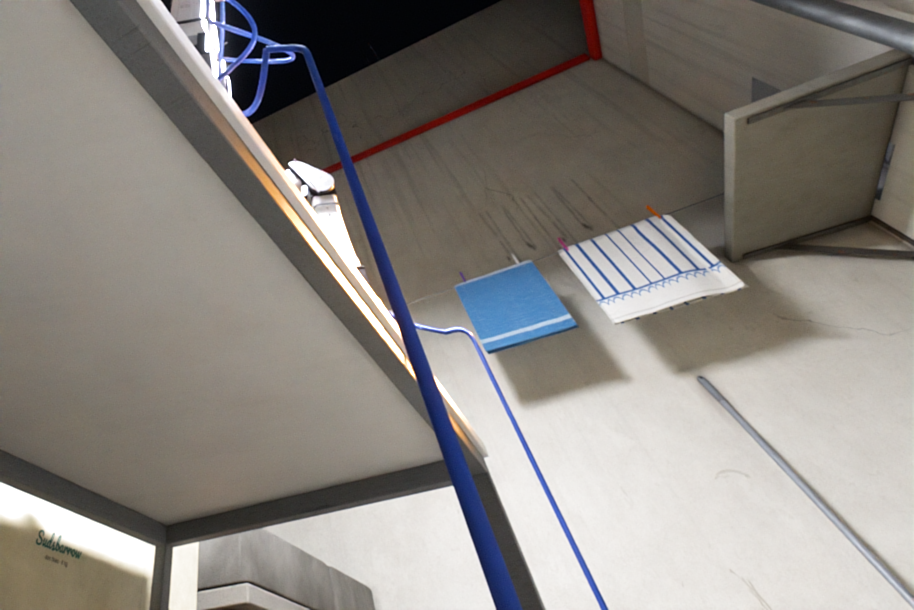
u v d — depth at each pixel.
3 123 0.425
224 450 0.830
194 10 0.616
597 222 2.324
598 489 1.655
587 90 2.941
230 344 0.638
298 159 4.243
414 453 0.853
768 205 1.734
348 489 0.915
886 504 1.338
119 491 0.929
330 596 1.474
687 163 2.306
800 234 1.829
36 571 0.852
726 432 1.597
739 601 1.348
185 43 0.390
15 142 0.438
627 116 2.664
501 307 1.968
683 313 1.890
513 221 2.559
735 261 1.916
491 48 3.970
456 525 1.780
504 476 1.811
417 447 0.838
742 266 1.901
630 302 1.746
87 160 0.452
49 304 0.580
